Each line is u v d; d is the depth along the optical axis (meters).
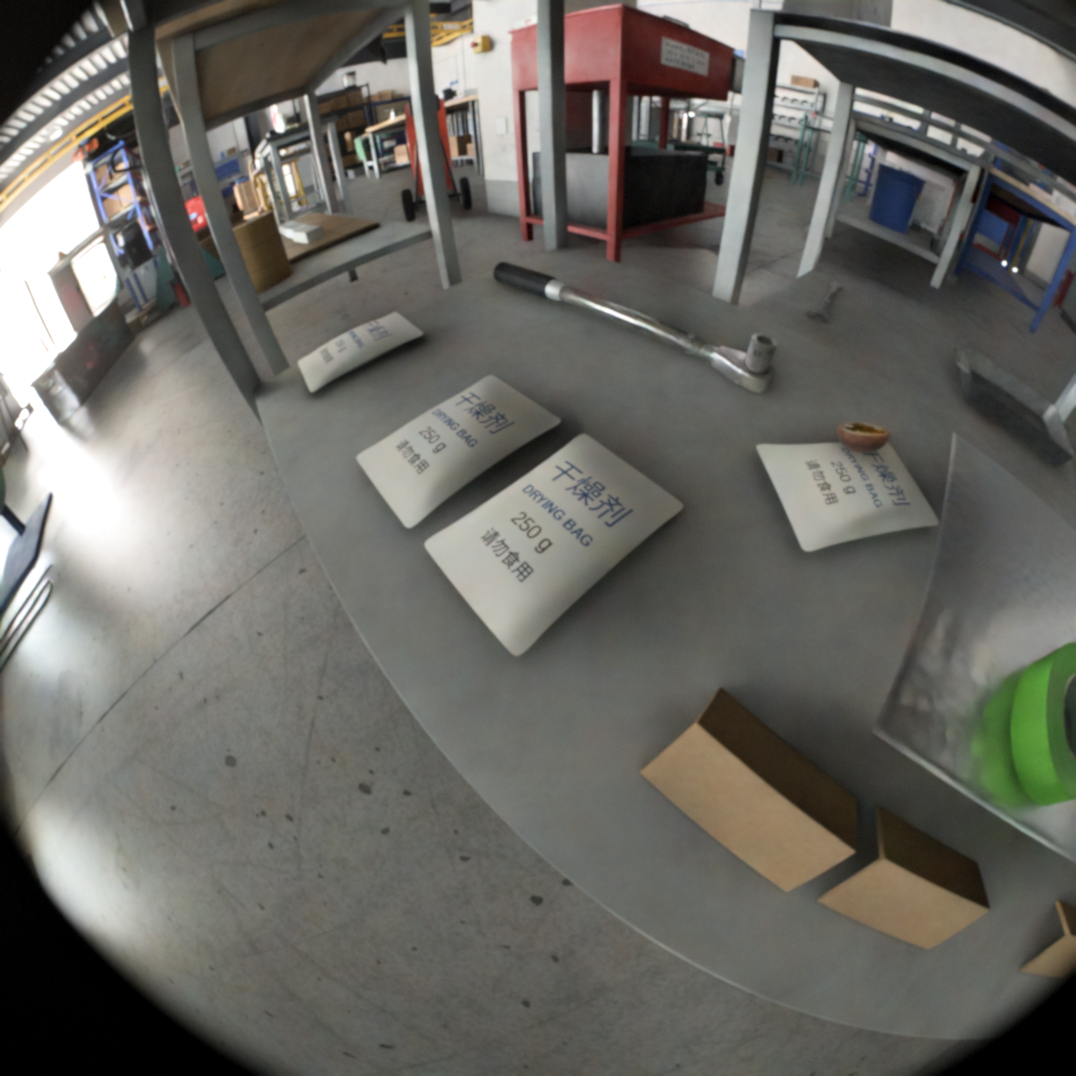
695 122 5.690
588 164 1.105
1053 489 0.427
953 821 0.131
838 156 0.702
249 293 0.467
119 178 3.085
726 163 4.731
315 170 2.458
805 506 0.286
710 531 0.292
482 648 0.232
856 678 0.212
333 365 0.409
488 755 0.189
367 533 0.285
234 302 1.392
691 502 0.309
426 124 0.514
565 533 0.260
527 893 0.274
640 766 0.187
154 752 0.269
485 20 1.051
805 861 0.128
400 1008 0.134
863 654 0.223
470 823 0.325
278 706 0.380
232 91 0.419
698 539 0.287
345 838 0.286
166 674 0.361
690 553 0.279
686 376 0.419
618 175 1.037
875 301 0.844
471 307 0.533
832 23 0.247
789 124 4.377
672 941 0.116
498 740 0.195
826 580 0.262
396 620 0.241
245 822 0.259
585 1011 0.165
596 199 1.183
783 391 0.409
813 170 4.965
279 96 0.647
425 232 0.691
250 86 0.456
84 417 0.874
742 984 0.089
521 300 0.543
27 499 0.528
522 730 0.200
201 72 0.234
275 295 0.533
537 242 1.480
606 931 0.244
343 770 0.343
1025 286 2.737
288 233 0.825
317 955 0.159
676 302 0.543
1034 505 0.302
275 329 1.092
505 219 1.788
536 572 0.244
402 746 0.376
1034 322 1.425
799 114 4.420
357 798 0.324
